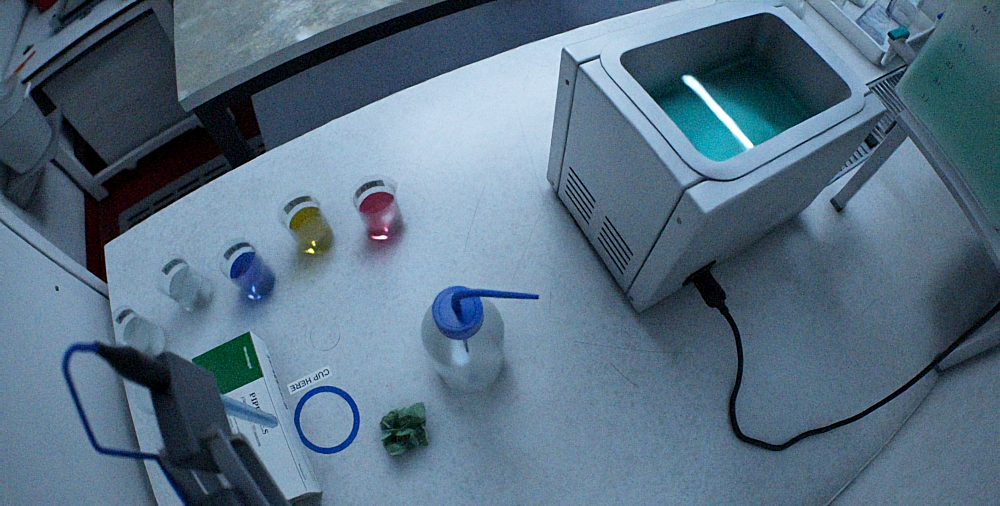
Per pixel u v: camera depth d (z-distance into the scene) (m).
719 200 0.370
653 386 0.541
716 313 0.575
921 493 0.313
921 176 0.664
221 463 0.224
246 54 0.771
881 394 0.518
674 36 0.449
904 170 0.668
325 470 0.507
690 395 0.535
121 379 0.599
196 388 0.243
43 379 0.414
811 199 0.581
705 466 0.500
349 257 0.613
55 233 1.339
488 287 0.595
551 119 0.698
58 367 0.455
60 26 1.164
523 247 0.615
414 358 0.560
